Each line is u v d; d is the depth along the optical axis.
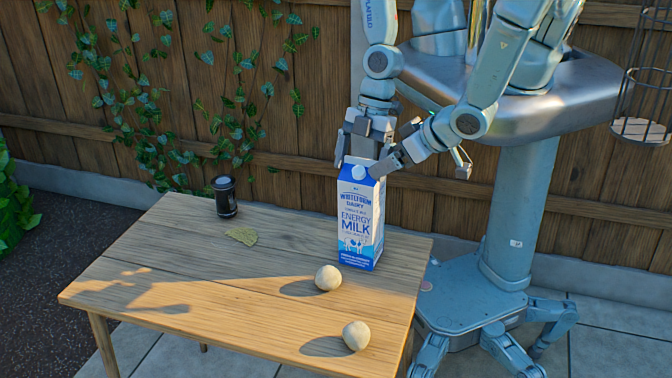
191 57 2.074
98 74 2.161
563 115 1.133
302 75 1.965
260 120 2.050
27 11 2.196
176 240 1.357
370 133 1.097
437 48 1.323
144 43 2.110
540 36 1.037
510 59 0.812
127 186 2.520
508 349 1.534
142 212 2.557
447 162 1.964
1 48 2.347
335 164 1.156
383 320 1.124
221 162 2.296
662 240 1.846
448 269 1.783
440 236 2.123
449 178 1.995
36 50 2.288
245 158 2.148
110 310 1.156
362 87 1.081
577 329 1.905
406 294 1.184
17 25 2.262
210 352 1.848
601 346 1.838
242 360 1.818
